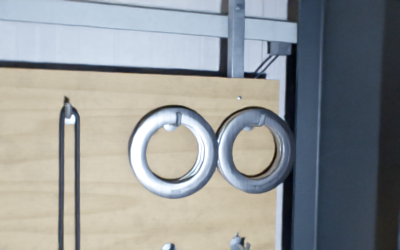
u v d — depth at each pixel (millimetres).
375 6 1038
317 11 1254
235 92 1131
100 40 1255
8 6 987
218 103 1116
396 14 970
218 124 1119
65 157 990
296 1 1475
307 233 1283
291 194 1510
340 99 1176
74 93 990
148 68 1308
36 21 1009
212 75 1382
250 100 1147
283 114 1481
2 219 951
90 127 1006
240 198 1153
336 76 1195
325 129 1247
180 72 1344
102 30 1255
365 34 1074
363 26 1082
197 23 1148
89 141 1007
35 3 1006
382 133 1013
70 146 993
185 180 1046
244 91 1140
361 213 1088
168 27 1120
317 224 1286
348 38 1142
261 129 1164
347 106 1145
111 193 1032
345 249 1152
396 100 969
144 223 1064
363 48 1082
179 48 1339
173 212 1089
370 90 1055
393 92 978
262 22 1215
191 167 1099
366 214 1069
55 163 983
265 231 1185
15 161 954
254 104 1152
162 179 1051
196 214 1111
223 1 1382
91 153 1010
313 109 1267
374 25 1042
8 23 1167
